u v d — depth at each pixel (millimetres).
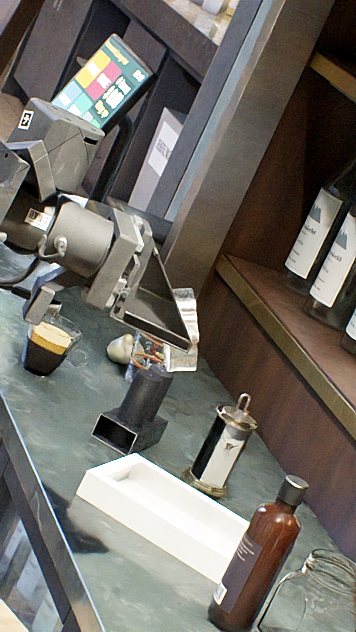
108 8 7736
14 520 1996
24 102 8493
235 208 2447
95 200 2831
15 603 2471
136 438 1942
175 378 2298
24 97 8518
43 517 1735
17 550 2220
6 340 2148
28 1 2449
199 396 2269
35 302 1497
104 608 1565
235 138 2403
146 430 1965
